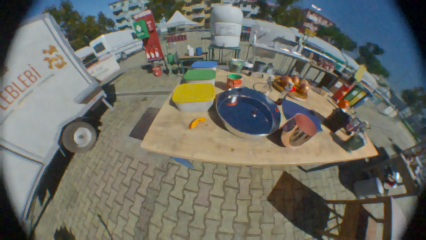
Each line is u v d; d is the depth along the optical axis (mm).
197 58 1752
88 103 927
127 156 961
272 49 1362
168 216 628
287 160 257
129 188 736
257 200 725
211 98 335
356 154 226
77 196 491
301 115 246
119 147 1023
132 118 1365
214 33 1435
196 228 583
